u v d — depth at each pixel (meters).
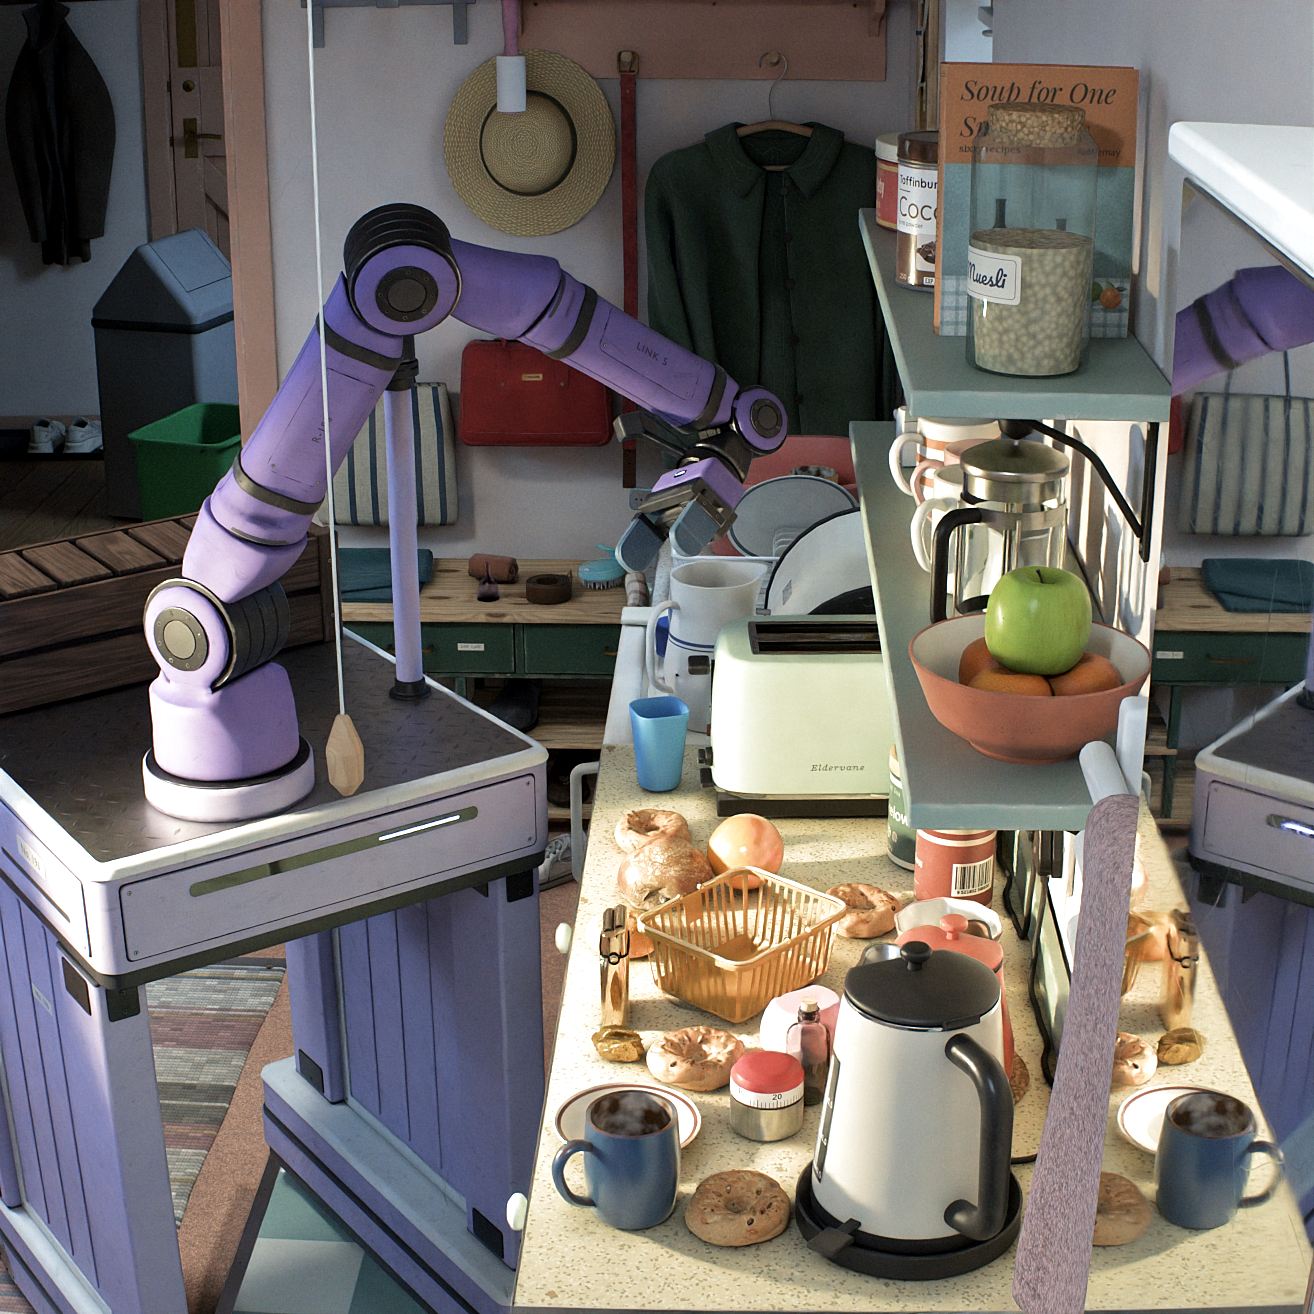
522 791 2.556
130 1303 2.535
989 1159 1.632
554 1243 1.771
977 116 1.687
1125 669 1.663
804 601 2.902
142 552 2.786
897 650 1.848
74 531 6.511
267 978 3.978
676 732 2.574
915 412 1.587
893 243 2.134
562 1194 1.772
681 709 2.607
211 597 2.321
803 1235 1.774
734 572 2.816
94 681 2.716
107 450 6.531
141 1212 2.463
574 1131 1.915
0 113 7.152
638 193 4.402
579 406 4.445
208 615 2.318
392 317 2.144
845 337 4.402
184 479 5.598
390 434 2.597
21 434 7.520
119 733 2.610
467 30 4.297
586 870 2.415
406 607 2.672
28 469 7.148
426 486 4.561
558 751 4.676
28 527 6.553
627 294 4.409
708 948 2.247
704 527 2.245
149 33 7.025
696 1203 1.781
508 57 4.010
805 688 2.469
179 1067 3.682
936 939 1.965
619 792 2.607
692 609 2.739
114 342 6.393
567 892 4.314
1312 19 1.171
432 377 4.557
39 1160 2.815
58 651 2.676
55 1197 2.793
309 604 2.866
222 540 2.287
